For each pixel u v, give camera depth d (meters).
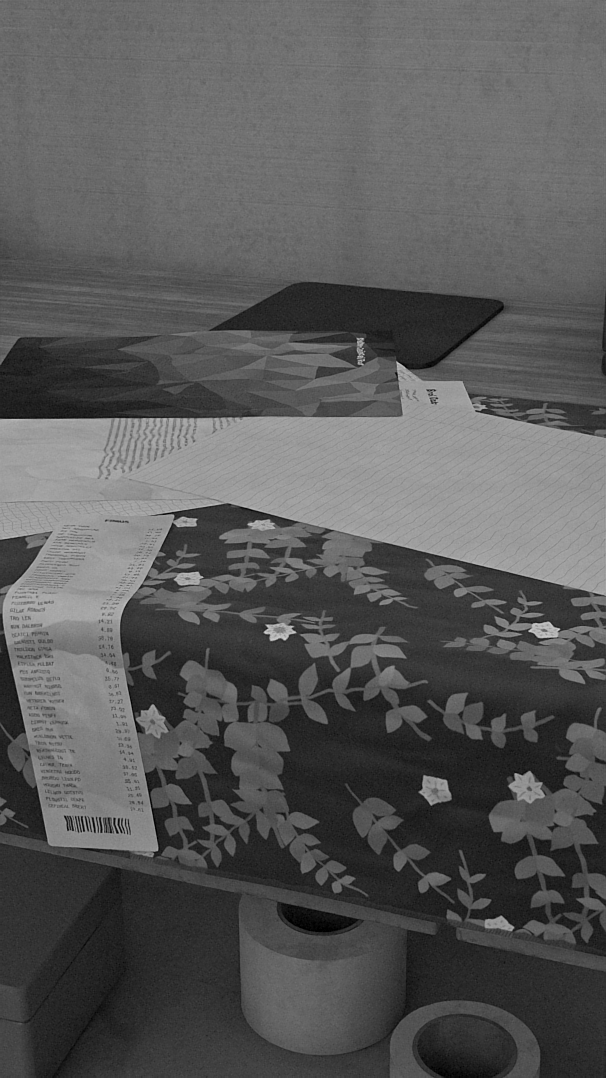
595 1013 1.478
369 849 0.779
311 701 0.760
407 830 0.766
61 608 0.800
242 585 0.828
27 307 1.361
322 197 1.421
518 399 1.114
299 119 1.402
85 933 1.436
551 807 0.734
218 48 1.404
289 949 1.403
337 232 1.428
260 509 0.921
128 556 0.861
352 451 1.010
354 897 0.794
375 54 1.358
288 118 1.405
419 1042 1.298
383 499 0.935
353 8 1.351
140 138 1.461
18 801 0.846
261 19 1.381
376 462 0.991
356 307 1.336
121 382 1.154
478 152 1.358
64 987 1.405
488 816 0.748
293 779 0.780
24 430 1.056
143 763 0.807
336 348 1.219
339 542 0.879
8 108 1.496
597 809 0.726
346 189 1.411
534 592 0.816
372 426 1.055
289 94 1.397
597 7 1.283
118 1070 1.413
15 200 1.529
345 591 0.819
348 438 1.033
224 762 0.790
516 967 1.540
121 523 0.904
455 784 0.747
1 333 1.285
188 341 1.246
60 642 0.798
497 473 0.973
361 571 0.842
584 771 0.721
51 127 1.488
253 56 1.396
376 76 1.365
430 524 0.900
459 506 0.925
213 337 1.250
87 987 1.455
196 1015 1.479
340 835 0.783
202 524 0.904
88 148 1.482
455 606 0.801
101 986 1.486
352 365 1.182
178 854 0.822
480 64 1.331
